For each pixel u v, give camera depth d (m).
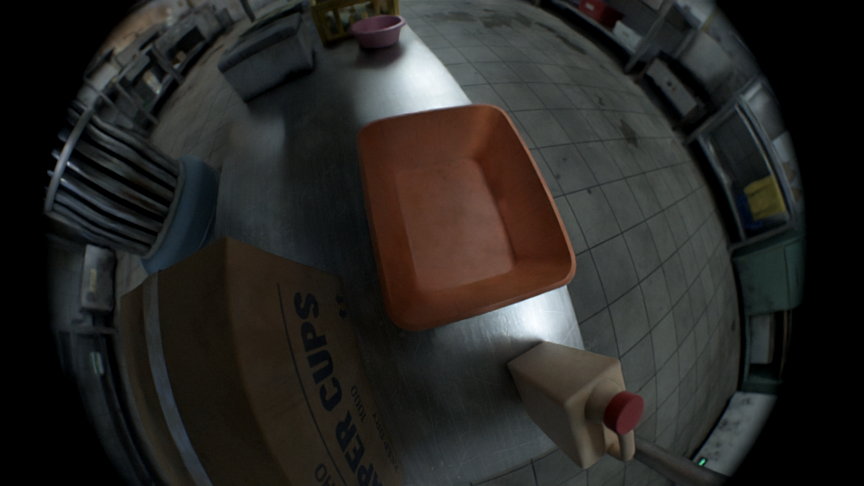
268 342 0.139
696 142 0.785
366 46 0.551
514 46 0.888
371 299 0.365
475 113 0.347
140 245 0.288
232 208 0.416
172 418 0.078
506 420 0.306
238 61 0.369
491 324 0.352
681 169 0.696
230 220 0.408
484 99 0.739
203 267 0.116
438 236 0.388
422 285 0.366
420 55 0.544
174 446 0.068
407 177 0.418
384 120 0.327
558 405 0.166
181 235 0.388
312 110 0.485
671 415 0.388
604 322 0.526
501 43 0.892
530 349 0.334
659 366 0.465
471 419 0.309
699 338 0.465
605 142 0.701
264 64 0.431
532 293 0.256
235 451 0.080
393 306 0.258
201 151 0.741
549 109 0.736
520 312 0.356
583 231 0.599
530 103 0.741
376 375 0.332
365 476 0.165
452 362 0.337
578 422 0.146
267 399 0.110
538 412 0.230
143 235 0.286
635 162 0.681
